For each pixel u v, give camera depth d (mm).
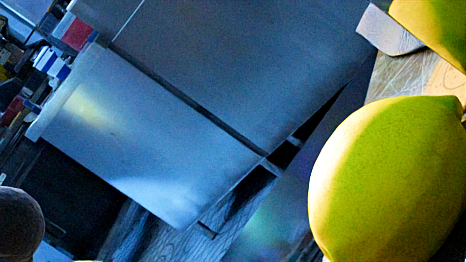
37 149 4750
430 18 466
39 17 5652
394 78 686
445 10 460
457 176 445
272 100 3392
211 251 3844
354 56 3183
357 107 2111
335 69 3237
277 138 3496
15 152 4649
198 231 3927
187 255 4134
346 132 460
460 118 480
